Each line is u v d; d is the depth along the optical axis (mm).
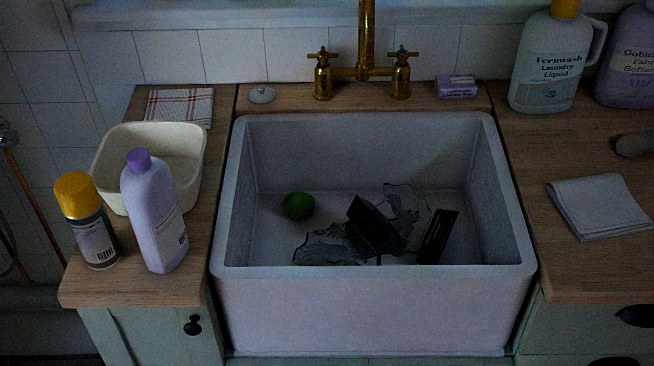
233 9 1345
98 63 1476
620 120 1375
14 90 1534
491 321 1192
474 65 1468
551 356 1247
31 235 1919
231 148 1357
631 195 1200
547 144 1324
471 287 1114
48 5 1371
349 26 1405
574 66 1310
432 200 1546
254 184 1543
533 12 1339
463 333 1224
